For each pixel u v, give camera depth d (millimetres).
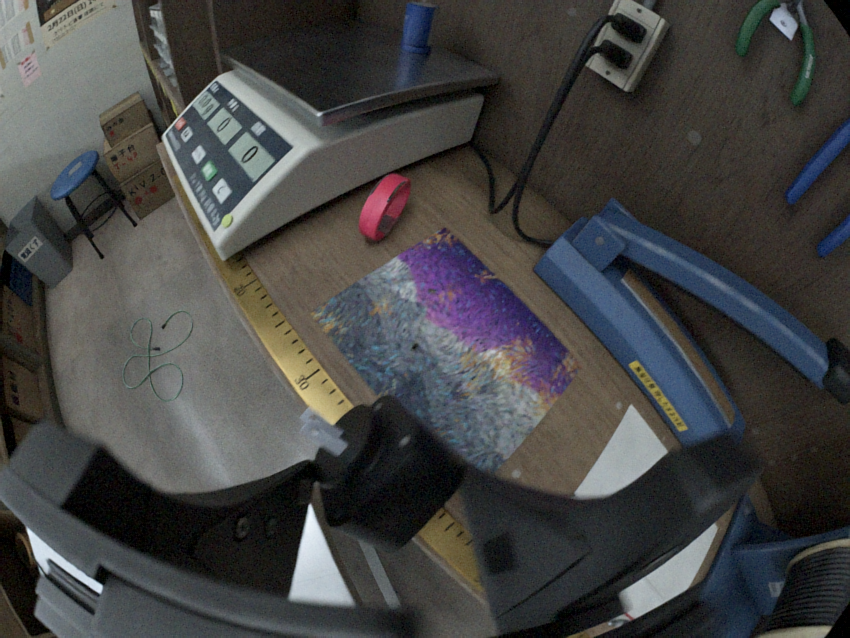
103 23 446
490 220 326
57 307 918
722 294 169
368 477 112
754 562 134
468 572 180
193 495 57
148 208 1186
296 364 232
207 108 268
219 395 938
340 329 249
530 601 57
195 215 279
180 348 979
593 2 156
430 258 291
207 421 893
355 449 111
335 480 108
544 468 222
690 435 226
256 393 964
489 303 279
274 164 226
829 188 71
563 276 274
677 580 173
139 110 828
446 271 287
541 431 235
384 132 261
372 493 102
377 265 281
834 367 80
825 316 113
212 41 278
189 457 829
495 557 82
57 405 740
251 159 232
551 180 335
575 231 273
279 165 225
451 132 327
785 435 183
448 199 331
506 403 241
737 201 169
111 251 1093
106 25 467
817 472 124
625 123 223
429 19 238
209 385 945
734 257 197
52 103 514
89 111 726
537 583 55
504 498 81
